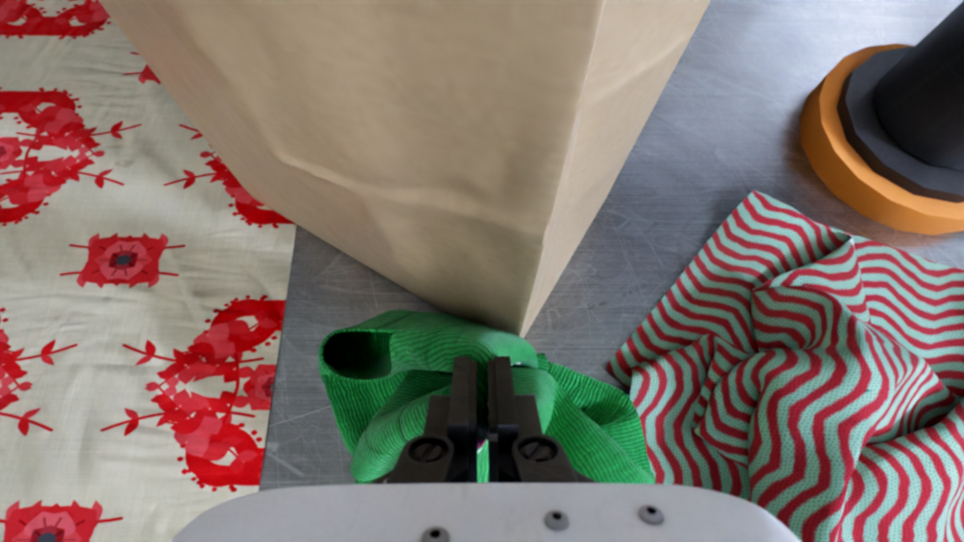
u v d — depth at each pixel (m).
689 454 0.287
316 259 0.330
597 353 0.310
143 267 0.325
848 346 0.262
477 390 0.151
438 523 0.074
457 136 0.131
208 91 0.173
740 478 0.281
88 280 0.322
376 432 0.205
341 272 0.327
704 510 0.077
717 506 0.078
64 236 0.332
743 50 0.397
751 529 0.074
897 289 0.326
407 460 0.111
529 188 0.140
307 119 0.146
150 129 0.363
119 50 0.389
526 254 0.177
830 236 0.331
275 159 0.184
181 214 0.339
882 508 0.254
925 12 0.414
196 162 0.354
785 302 0.298
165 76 0.220
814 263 0.317
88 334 0.309
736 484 0.281
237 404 0.295
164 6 0.122
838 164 0.339
